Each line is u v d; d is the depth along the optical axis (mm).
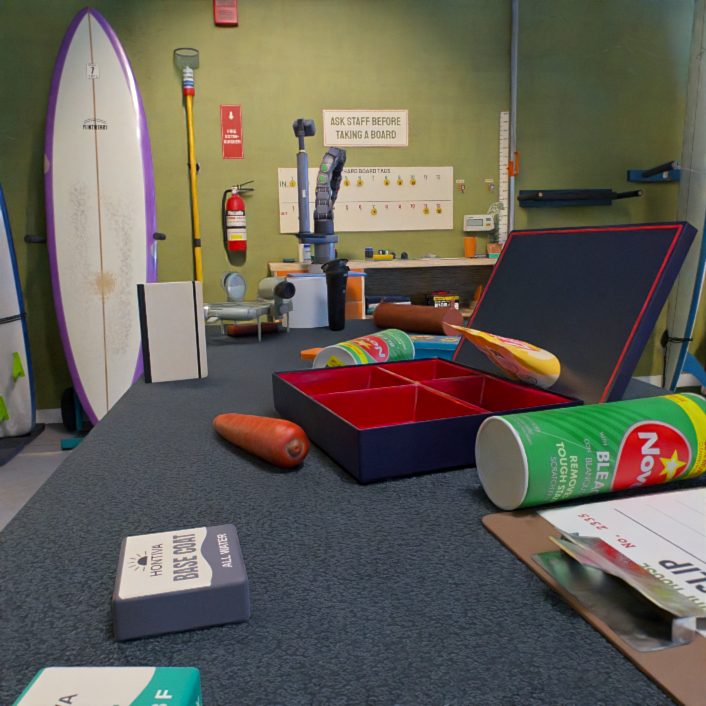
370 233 3996
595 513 452
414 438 534
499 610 343
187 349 968
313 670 298
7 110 3616
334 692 283
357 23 3803
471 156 4012
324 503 492
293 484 533
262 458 600
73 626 338
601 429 468
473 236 4088
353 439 526
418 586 369
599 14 3990
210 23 3694
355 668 299
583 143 4097
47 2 3564
